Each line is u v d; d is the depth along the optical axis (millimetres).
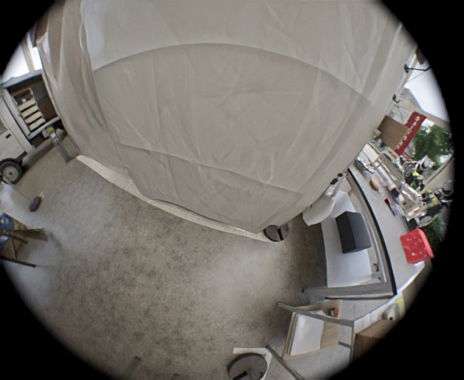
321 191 489
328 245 586
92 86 421
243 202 609
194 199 758
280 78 219
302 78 194
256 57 203
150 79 294
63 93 409
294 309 322
